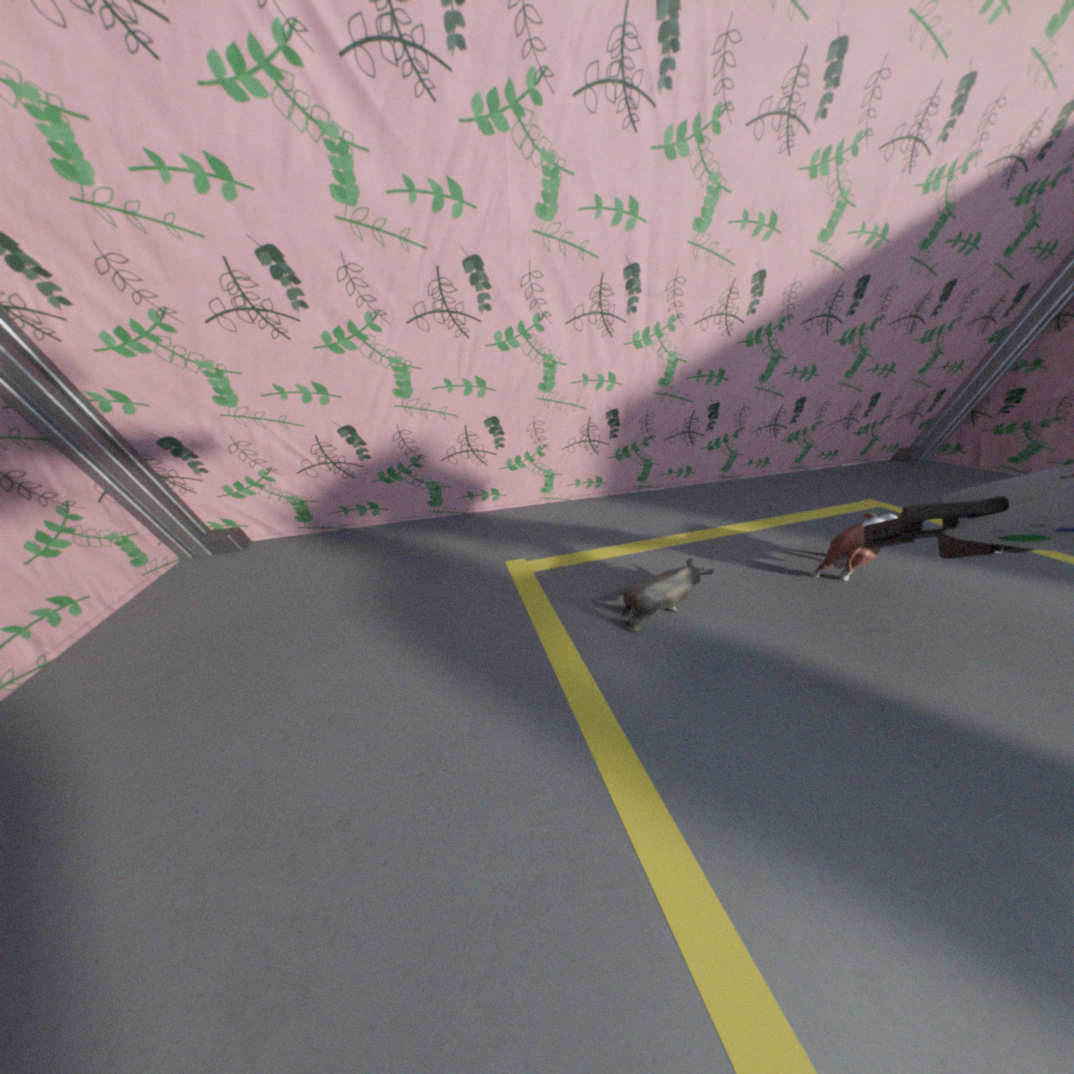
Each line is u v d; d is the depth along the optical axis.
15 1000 0.134
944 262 0.513
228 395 0.381
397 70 0.270
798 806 0.186
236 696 0.260
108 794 0.200
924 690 0.248
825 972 0.135
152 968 0.141
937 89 0.371
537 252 0.371
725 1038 0.122
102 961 0.143
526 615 0.336
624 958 0.140
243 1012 0.130
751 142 0.358
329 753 0.219
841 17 0.316
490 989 0.134
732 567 0.405
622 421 0.545
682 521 0.528
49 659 0.298
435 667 0.280
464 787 0.199
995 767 0.201
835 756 0.209
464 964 0.139
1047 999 0.128
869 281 0.500
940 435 0.757
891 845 0.170
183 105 0.255
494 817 0.185
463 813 0.187
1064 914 0.147
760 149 0.364
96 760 0.219
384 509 0.533
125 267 0.299
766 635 0.303
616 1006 0.129
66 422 0.332
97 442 0.350
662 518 0.541
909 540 0.286
